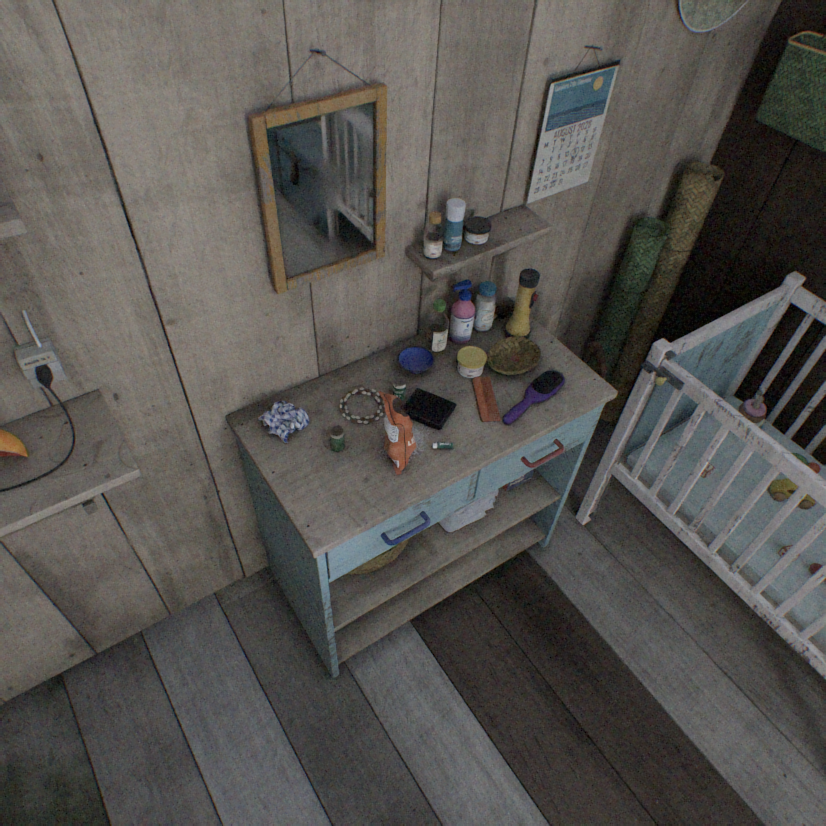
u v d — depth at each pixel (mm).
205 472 1785
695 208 2043
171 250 1289
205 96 1131
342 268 1520
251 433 1638
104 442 1314
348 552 1546
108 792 1865
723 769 1961
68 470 1268
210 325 1464
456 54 1353
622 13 1528
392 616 2142
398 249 1631
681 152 2031
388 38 1247
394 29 1242
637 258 2094
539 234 1703
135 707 2014
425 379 1780
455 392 1753
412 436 1526
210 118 1161
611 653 2175
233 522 2019
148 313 1354
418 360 1807
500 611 2254
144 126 1108
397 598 2182
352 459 1597
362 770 1925
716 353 2076
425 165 1503
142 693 2041
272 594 2264
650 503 2108
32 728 1966
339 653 2059
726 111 2019
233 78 1137
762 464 2147
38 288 1191
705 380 2192
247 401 1693
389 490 1543
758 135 1992
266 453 1600
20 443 1256
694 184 1994
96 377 1388
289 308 1560
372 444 1629
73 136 1057
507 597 2287
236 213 1314
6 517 1197
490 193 1682
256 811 1848
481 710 2044
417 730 2000
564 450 1887
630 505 2552
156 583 2006
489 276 1921
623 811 1880
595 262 2175
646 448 2024
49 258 1166
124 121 1086
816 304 2002
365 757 1947
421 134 1439
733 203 2148
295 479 1554
